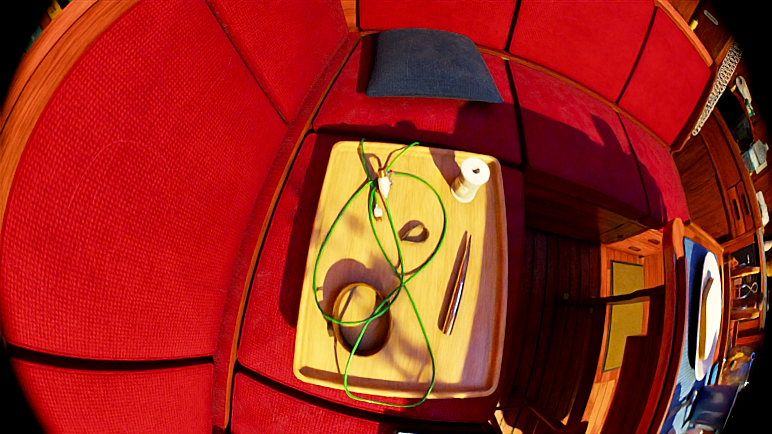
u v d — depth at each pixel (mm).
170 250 251
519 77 602
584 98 574
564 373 660
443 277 340
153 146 195
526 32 534
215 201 337
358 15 678
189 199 278
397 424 328
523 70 614
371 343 312
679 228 119
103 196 132
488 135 509
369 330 318
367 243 361
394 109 538
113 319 143
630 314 684
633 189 451
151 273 216
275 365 364
